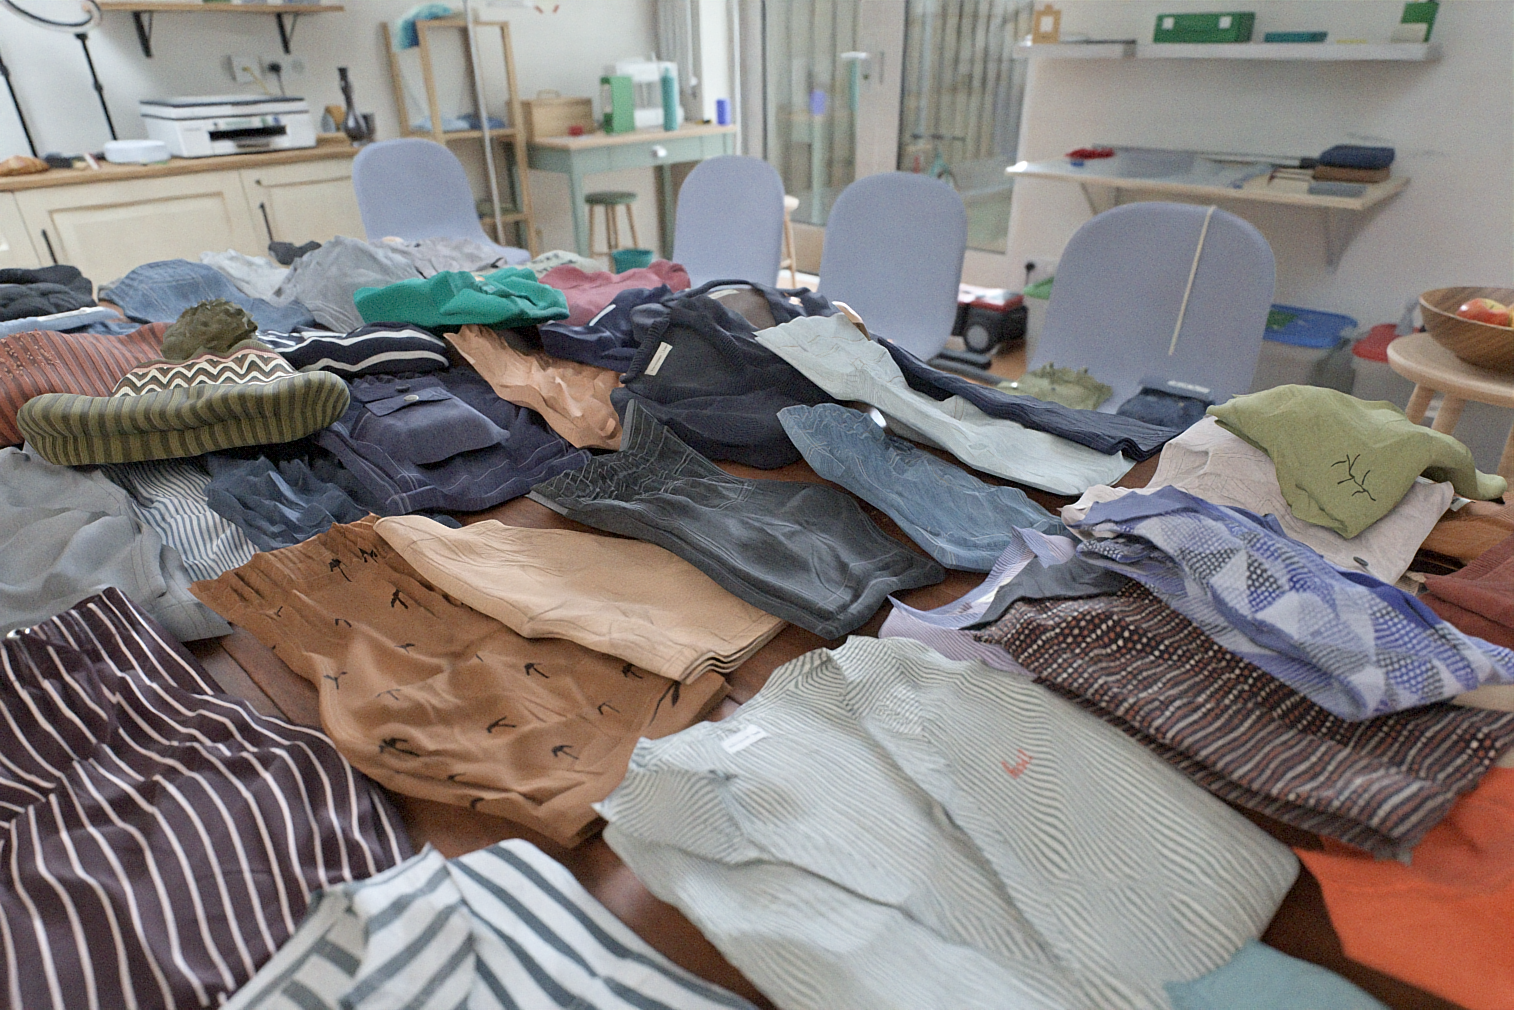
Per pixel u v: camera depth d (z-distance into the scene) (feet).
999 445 2.667
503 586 2.091
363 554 2.172
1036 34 10.167
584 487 2.531
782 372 3.046
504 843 1.433
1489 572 1.979
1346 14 8.738
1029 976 1.238
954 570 2.321
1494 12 8.027
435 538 2.207
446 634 1.988
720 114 14.088
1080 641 1.641
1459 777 1.372
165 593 2.061
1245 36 9.097
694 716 1.793
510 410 3.049
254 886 1.397
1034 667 1.619
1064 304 6.323
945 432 2.675
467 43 12.456
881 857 1.401
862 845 1.421
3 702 1.707
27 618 1.944
